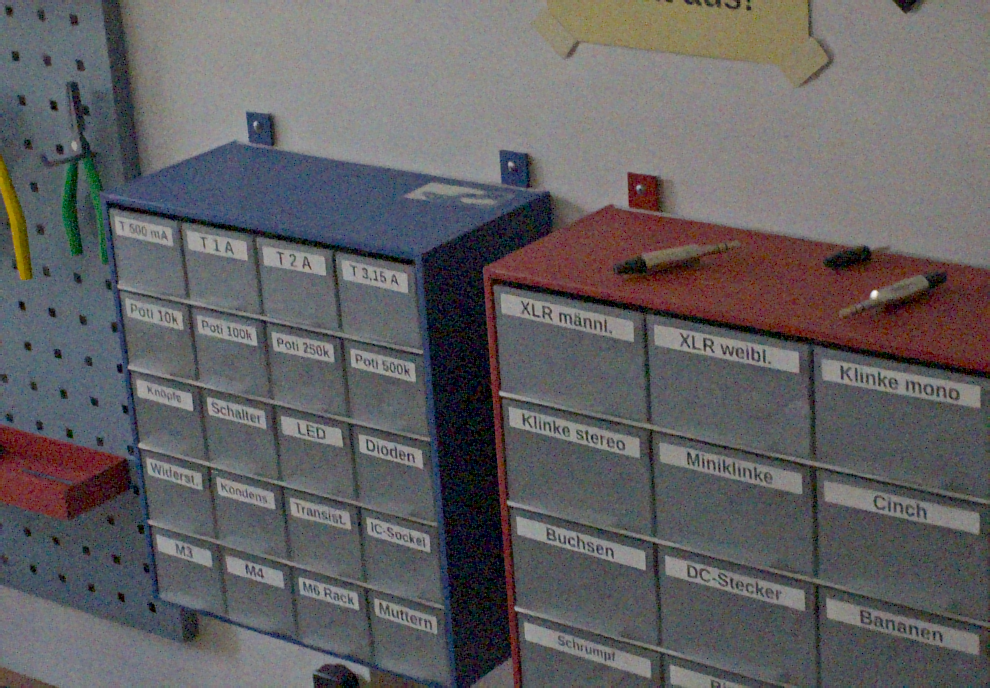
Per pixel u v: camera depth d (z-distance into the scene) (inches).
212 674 87.66
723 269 64.10
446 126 72.53
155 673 89.60
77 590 89.27
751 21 64.92
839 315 59.81
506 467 67.50
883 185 64.27
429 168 73.48
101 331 83.62
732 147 66.71
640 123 68.27
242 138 77.74
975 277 62.33
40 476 86.56
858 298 61.51
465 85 71.57
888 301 60.35
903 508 59.90
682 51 66.55
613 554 66.06
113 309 82.87
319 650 74.54
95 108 80.05
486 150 71.92
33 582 90.70
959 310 60.30
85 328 84.07
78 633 91.56
